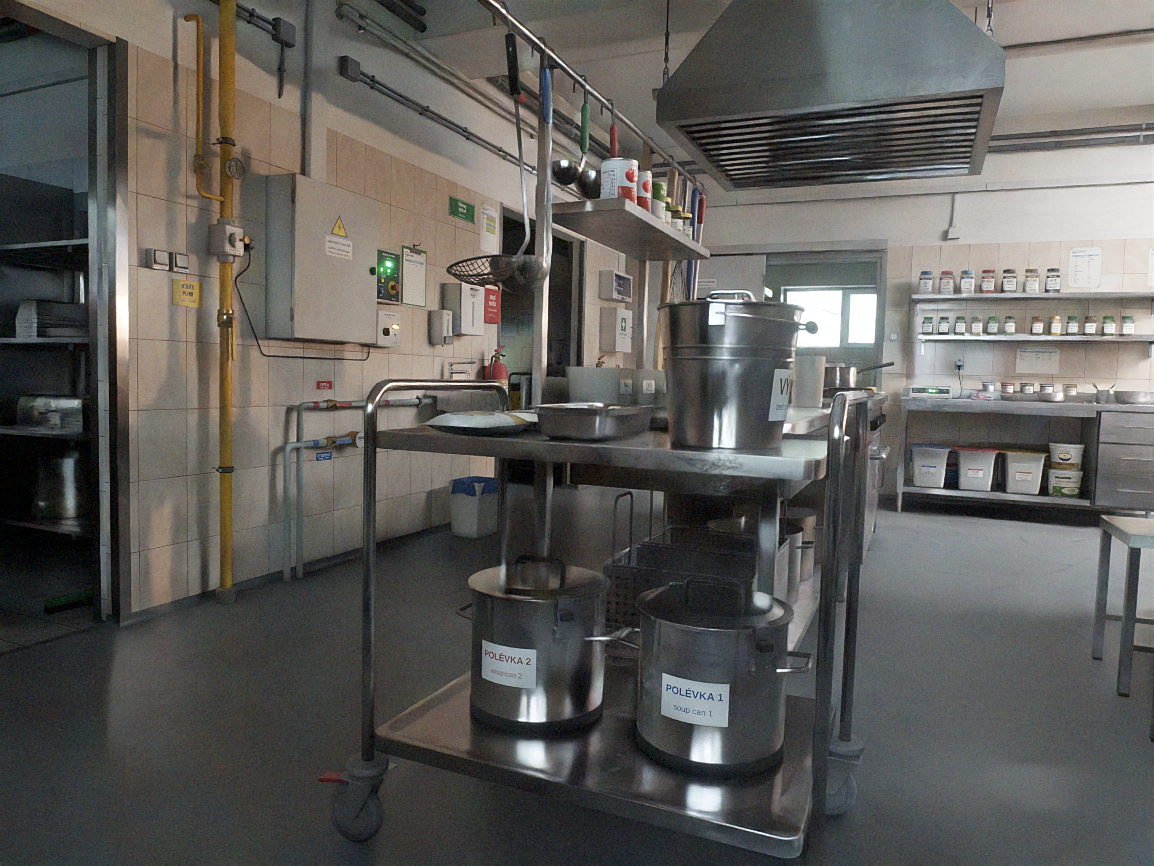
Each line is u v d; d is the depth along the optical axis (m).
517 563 1.729
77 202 4.359
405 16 4.120
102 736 2.020
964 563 4.290
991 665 2.718
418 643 2.800
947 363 6.414
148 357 2.929
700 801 1.347
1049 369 6.119
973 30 2.993
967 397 6.323
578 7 3.917
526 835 1.643
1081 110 5.953
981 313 6.296
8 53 4.561
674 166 2.982
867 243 6.549
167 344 3.000
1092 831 1.697
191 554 3.148
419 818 1.694
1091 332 5.862
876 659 2.755
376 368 4.163
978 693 2.465
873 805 1.792
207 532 3.215
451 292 4.668
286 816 1.685
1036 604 3.502
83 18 2.634
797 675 2.587
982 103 3.153
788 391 1.471
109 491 2.863
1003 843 1.648
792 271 11.330
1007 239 6.199
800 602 2.735
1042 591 3.730
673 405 1.486
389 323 4.107
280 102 3.461
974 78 3.000
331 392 3.855
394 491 4.360
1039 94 5.667
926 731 2.185
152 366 2.946
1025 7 4.371
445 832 1.645
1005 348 6.239
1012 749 2.084
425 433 1.481
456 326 4.665
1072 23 4.539
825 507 1.197
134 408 2.886
